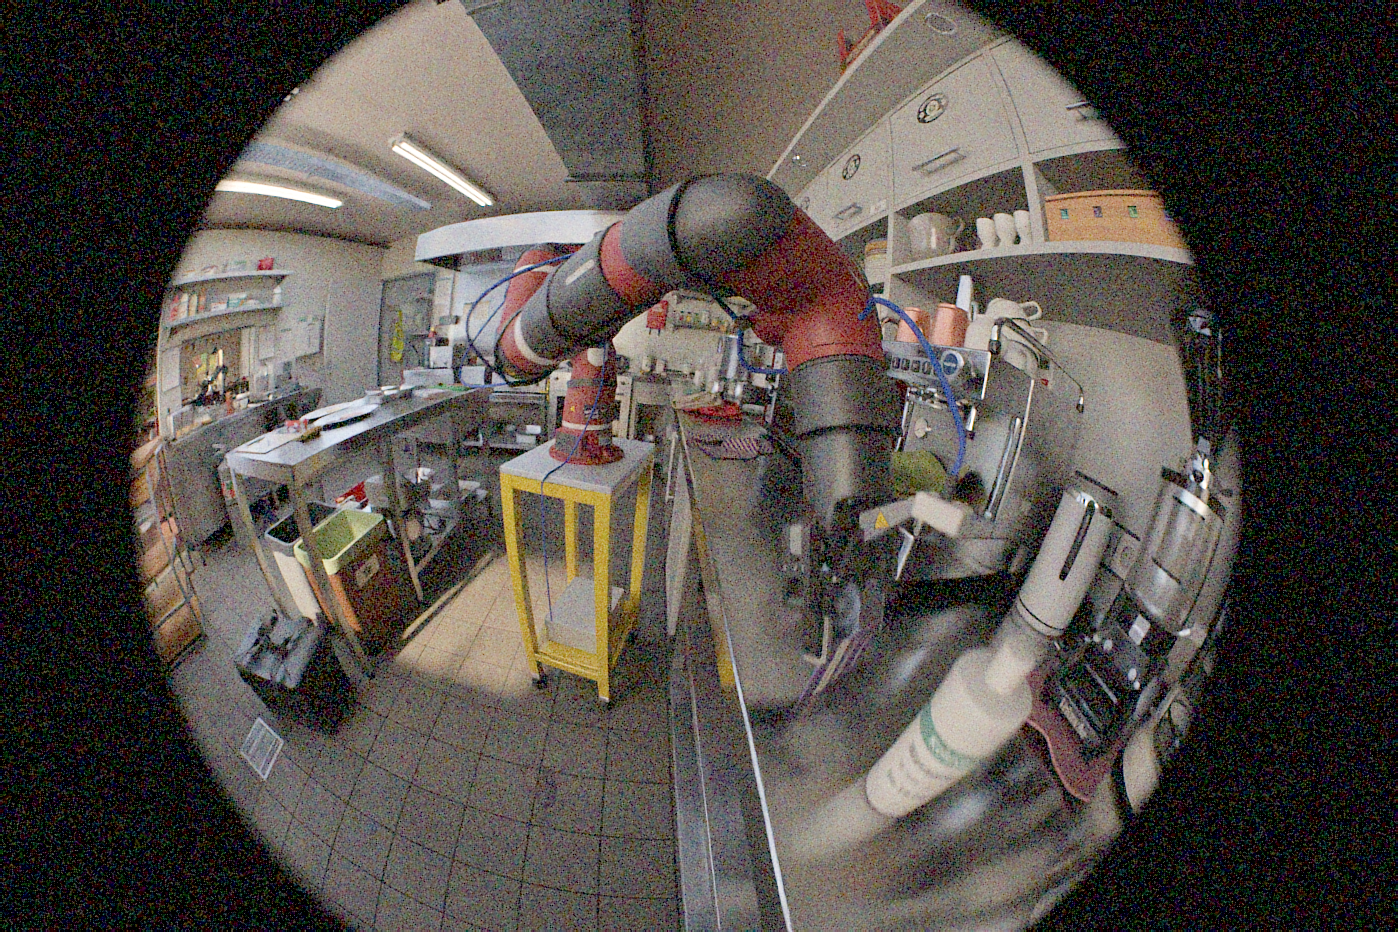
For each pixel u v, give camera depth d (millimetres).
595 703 1100
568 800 720
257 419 1167
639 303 248
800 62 592
